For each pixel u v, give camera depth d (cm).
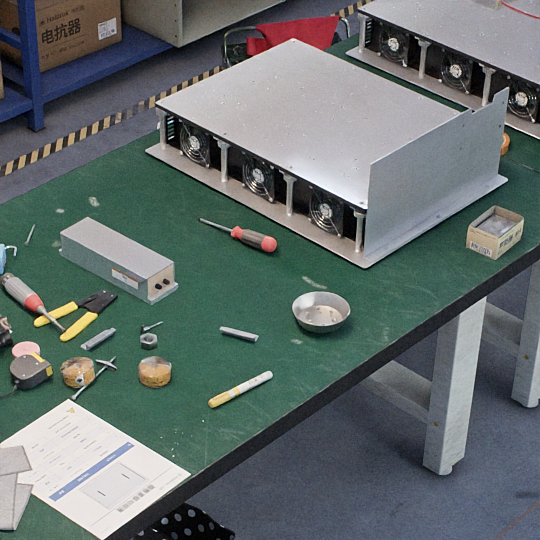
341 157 316.1
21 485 253.9
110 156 338.3
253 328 289.9
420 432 389.0
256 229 316.7
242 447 264.4
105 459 259.6
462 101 359.9
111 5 518.5
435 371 355.9
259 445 268.3
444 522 363.4
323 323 288.5
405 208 310.7
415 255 310.6
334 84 341.0
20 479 255.2
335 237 313.2
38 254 307.6
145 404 271.6
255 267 305.8
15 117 510.5
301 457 380.4
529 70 348.5
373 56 376.9
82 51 518.9
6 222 316.5
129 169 334.1
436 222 318.3
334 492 370.7
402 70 371.4
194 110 330.2
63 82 505.6
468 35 361.7
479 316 348.9
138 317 291.8
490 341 392.5
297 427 389.3
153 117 512.7
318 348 285.5
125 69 539.0
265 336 288.0
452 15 370.0
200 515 301.2
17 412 269.0
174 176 332.3
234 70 345.1
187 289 299.4
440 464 370.3
